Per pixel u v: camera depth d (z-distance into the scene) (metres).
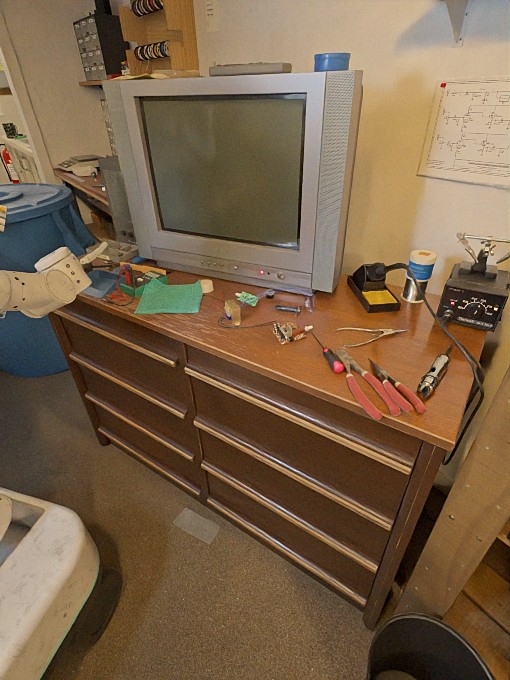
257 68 0.751
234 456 1.032
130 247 1.288
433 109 0.936
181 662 0.995
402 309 0.912
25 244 1.619
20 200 1.700
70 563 0.852
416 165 1.019
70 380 1.969
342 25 1.044
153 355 0.969
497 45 0.796
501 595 0.938
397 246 1.156
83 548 0.894
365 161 1.137
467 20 0.818
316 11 1.090
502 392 0.540
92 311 1.084
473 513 0.665
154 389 1.107
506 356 1.015
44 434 1.665
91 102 2.329
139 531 1.288
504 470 0.585
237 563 1.193
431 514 1.309
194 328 0.867
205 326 0.873
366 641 1.021
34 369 1.955
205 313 0.924
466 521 0.685
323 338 0.818
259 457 0.921
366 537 0.867
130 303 0.964
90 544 0.944
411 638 0.876
